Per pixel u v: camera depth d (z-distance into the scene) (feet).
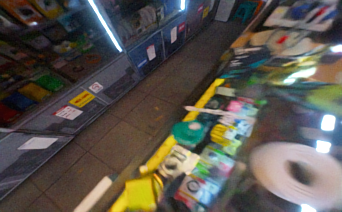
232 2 6.753
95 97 3.986
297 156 0.850
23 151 3.042
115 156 3.956
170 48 5.662
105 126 4.546
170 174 0.885
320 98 0.780
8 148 2.723
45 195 3.531
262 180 0.871
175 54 6.447
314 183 0.784
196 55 6.279
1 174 2.953
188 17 5.483
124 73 4.323
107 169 3.771
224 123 1.183
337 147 0.707
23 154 3.090
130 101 5.062
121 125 4.519
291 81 1.232
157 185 0.862
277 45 1.469
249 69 1.316
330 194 0.725
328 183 0.760
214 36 7.039
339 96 0.755
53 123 3.351
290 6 1.967
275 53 1.398
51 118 3.217
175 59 6.237
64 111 3.393
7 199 3.549
